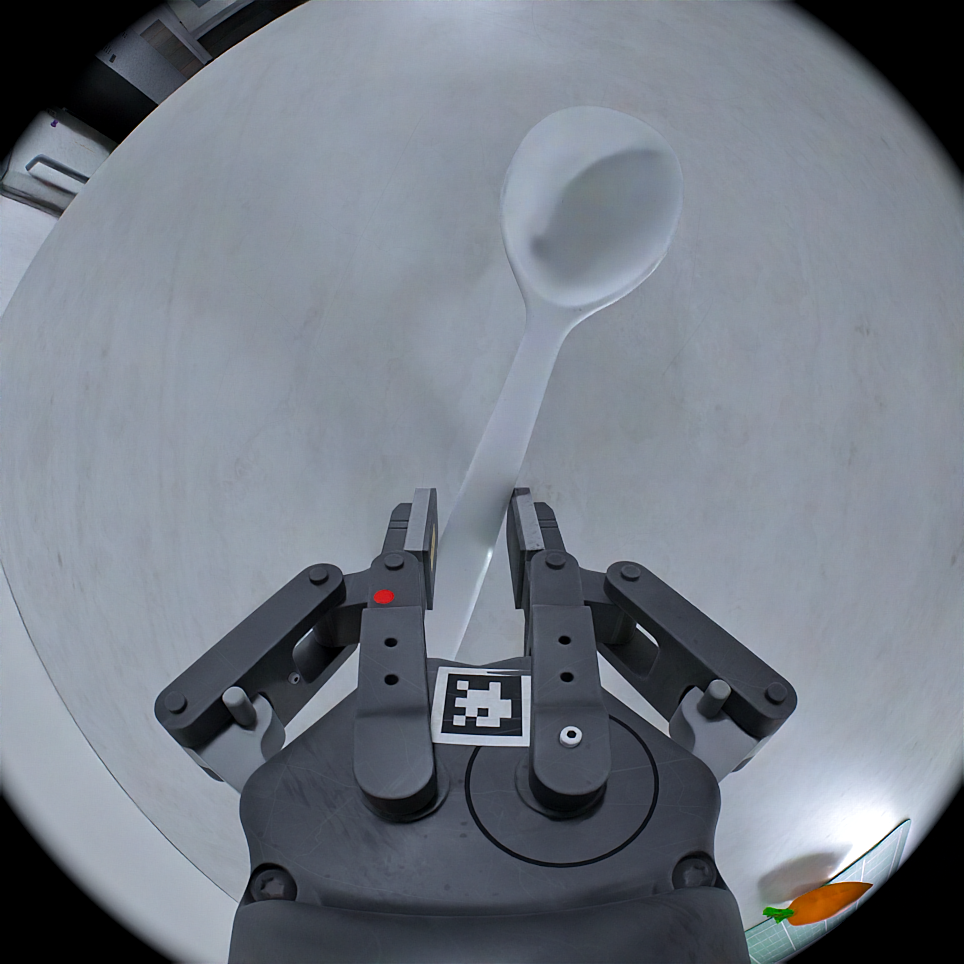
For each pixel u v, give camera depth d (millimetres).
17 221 363
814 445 145
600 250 145
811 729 154
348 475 164
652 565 156
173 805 201
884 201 125
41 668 202
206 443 169
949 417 133
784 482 148
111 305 170
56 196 461
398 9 140
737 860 165
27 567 197
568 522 158
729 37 123
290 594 95
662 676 88
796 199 135
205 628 177
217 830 197
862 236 131
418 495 139
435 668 81
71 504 183
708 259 144
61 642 198
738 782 160
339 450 163
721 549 153
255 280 161
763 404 147
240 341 163
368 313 158
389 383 159
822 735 154
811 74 118
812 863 161
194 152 158
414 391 159
